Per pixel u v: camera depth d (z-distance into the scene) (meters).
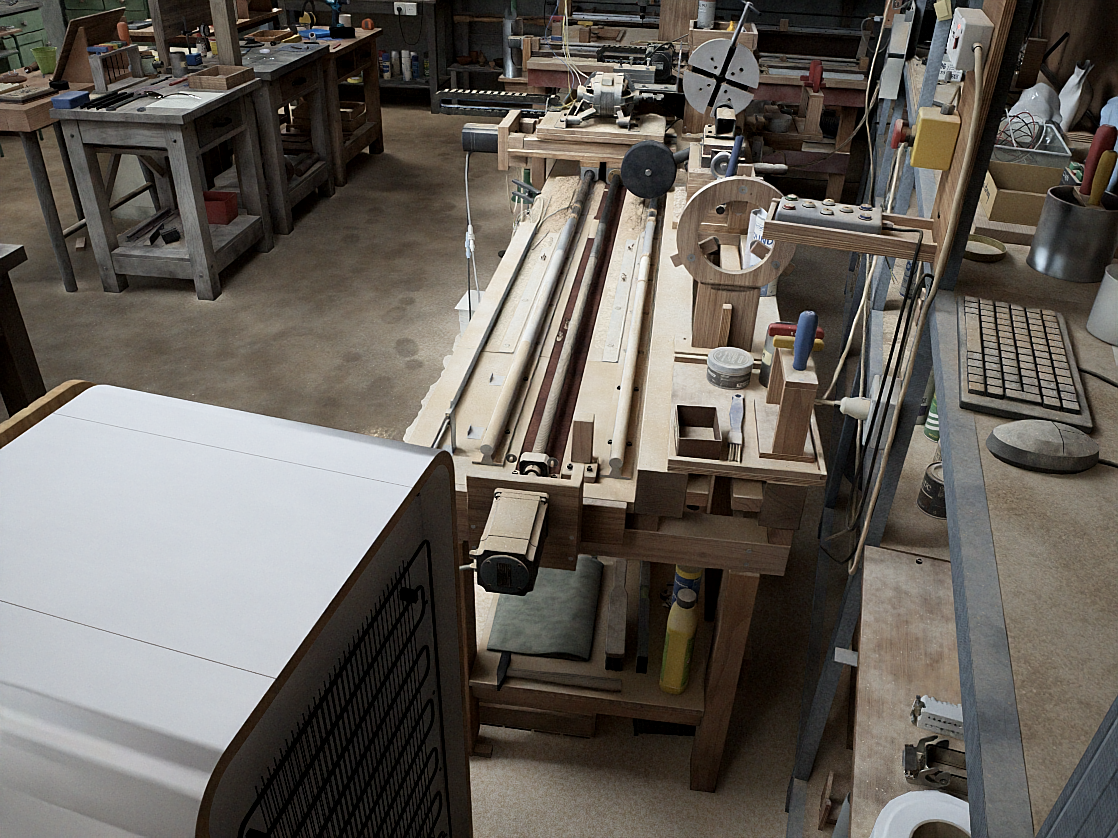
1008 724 0.576
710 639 2.278
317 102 4.878
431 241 4.612
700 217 1.609
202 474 0.988
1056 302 1.172
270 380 3.343
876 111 4.605
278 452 1.030
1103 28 2.077
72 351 3.498
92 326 3.689
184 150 3.559
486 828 1.808
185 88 3.855
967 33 0.997
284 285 4.091
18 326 2.294
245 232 4.169
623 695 1.780
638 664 1.815
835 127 4.680
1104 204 1.258
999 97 1.053
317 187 5.152
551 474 1.505
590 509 1.463
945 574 1.382
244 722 0.705
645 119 2.973
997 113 1.062
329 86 5.029
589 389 1.775
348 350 3.564
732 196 1.580
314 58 4.637
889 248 1.165
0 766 0.700
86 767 0.683
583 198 2.673
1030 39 2.308
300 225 4.769
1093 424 0.906
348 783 0.997
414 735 1.265
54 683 0.730
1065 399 0.908
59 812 0.699
